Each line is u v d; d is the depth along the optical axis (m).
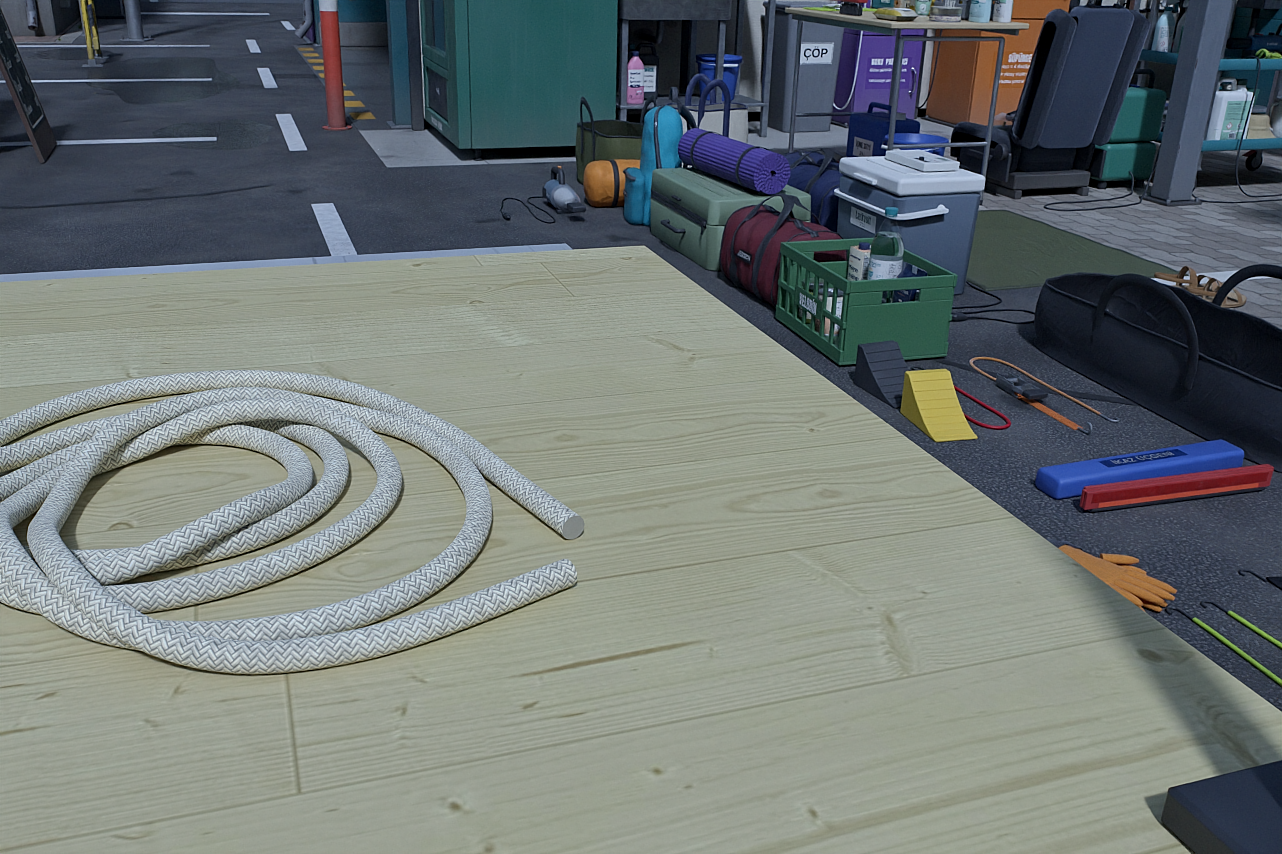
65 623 0.358
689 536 0.439
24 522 0.435
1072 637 0.381
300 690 0.344
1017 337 3.138
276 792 0.303
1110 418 2.613
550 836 0.291
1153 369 2.634
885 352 2.731
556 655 0.364
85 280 0.729
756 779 0.313
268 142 5.643
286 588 0.396
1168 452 2.330
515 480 0.458
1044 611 0.396
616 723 0.333
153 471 0.478
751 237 3.337
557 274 0.771
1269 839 0.280
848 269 3.193
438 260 0.796
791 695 0.348
